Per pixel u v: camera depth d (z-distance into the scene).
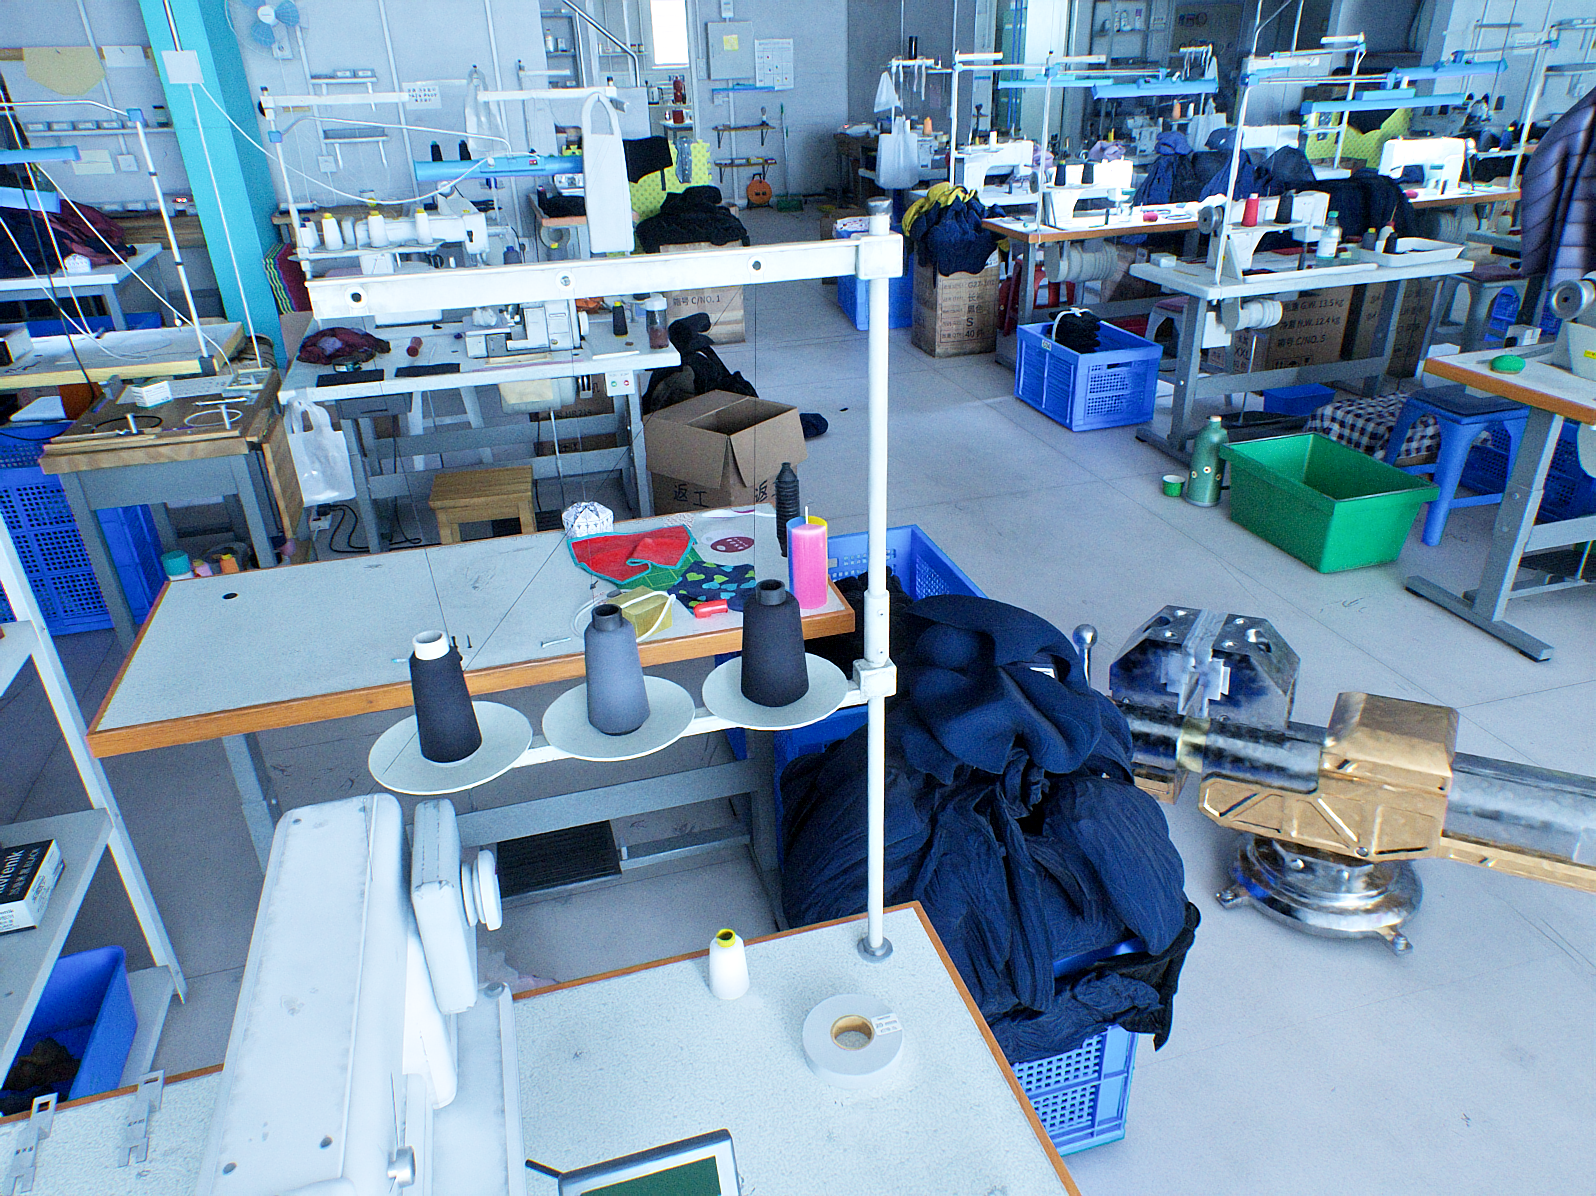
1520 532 3.130
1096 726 1.514
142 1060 1.948
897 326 6.890
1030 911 1.426
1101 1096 1.778
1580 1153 1.805
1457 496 4.229
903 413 5.351
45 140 6.479
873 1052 1.063
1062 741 1.507
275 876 0.867
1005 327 6.608
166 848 2.583
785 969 1.186
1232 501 4.050
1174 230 5.508
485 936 2.296
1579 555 3.536
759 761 2.242
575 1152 1.000
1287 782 2.214
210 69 5.695
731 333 6.635
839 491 4.464
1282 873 2.273
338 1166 0.642
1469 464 4.269
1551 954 2.179
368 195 6.904
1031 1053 1.594
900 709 1.590
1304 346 5.355
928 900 1.446
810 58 11.425
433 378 3.341
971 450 4.853
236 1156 0.650
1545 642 3.242
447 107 6.917
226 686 1.748
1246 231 4.105
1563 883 2.008
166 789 2.789
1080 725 1.507
